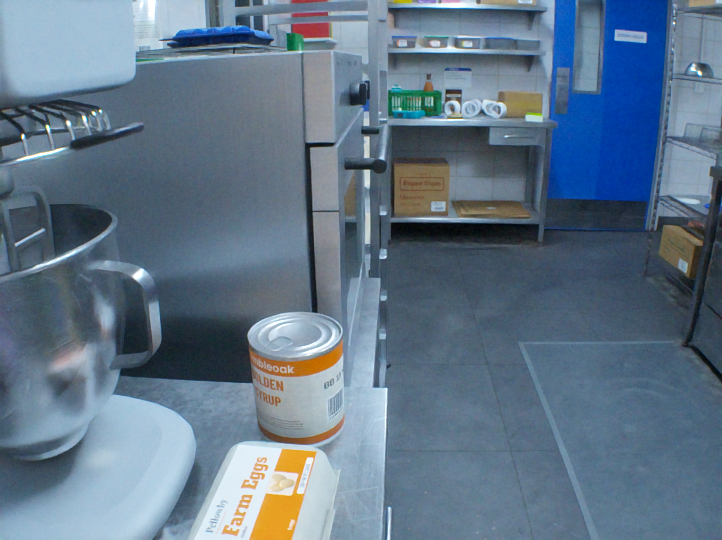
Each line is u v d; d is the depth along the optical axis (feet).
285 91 2.182
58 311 1.207
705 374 7.366
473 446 6.267
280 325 1.981
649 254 10.724
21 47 0.911
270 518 1.307
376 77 4.449
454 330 9.004
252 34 2.499
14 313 1.122
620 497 5.294
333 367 1.854
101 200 2.414
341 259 2.477
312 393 1.826
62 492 1.447
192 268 2.508
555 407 6.897
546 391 7.251
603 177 13.434
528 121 11.730
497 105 12.308
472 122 11.806
